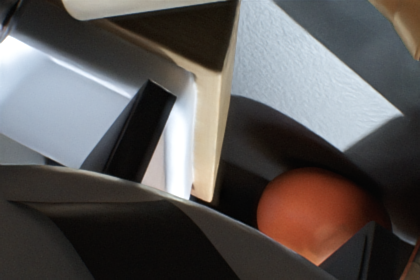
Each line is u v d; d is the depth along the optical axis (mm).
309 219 375
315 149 383
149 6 194
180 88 261
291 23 298
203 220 96
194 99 275
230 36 263
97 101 360
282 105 359
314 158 392
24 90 364
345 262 131
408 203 387
